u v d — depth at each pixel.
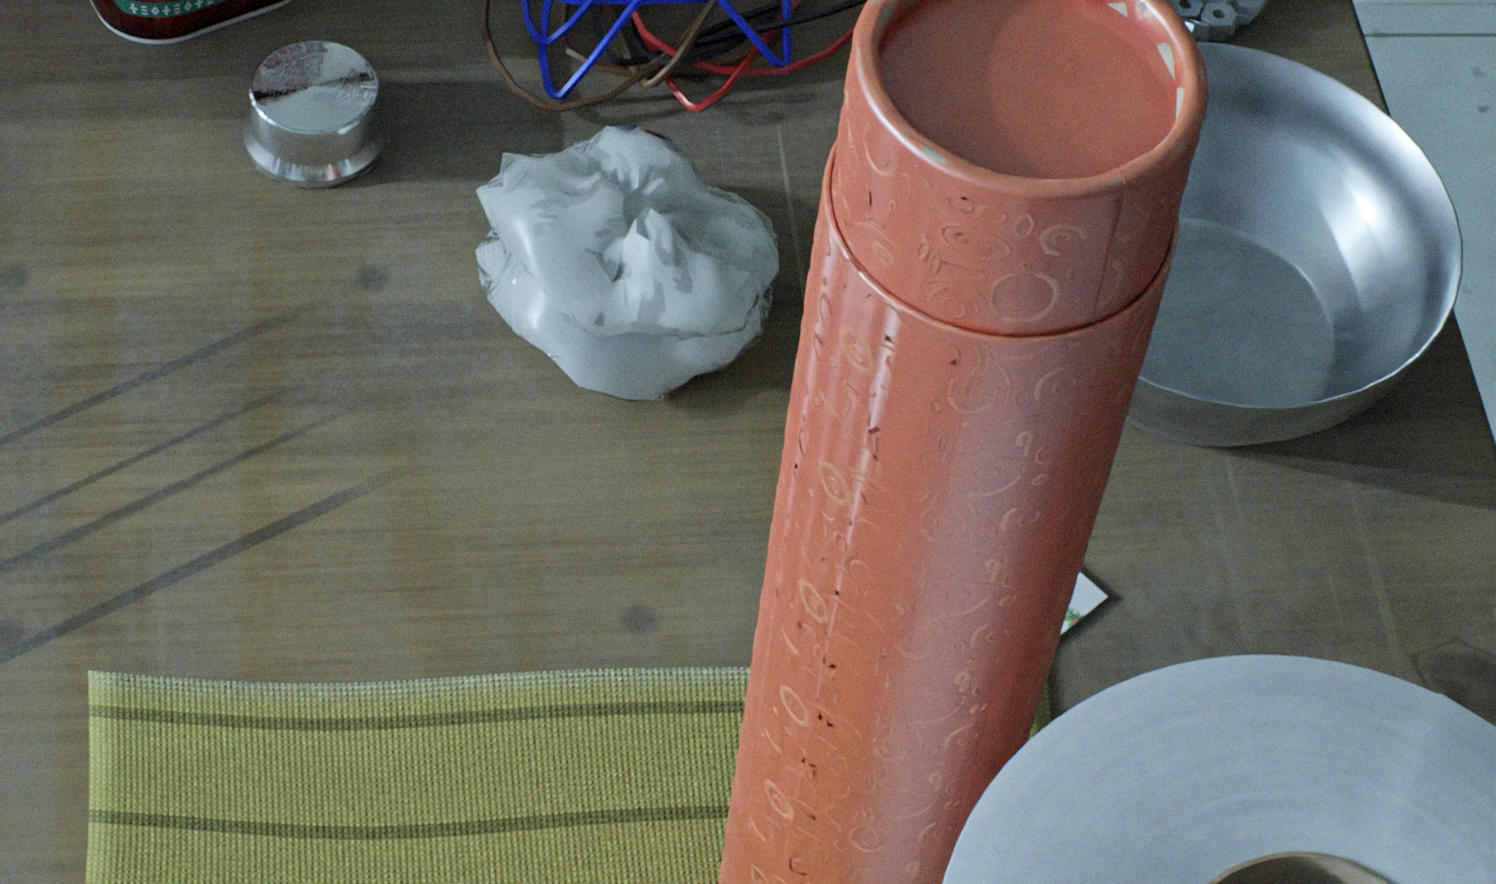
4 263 0.823
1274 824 0.478
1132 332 0.479
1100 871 0.470
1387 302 0.829
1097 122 0.458
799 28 0.903
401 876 0.715
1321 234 0.852
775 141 0.874
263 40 0.883
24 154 0.848
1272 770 0.484
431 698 0.746
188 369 0.805
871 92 0.450
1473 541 0.805
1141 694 0.491
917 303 0.468
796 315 0.834
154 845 0.713
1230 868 0.471
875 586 0.528
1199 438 0.784
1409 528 0.806
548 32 0.894
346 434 0.796
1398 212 0.833
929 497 0.502
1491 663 0.780
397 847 0.720
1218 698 0.492
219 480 0.783
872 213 0.463
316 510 0.780
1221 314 0.845
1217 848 0.474
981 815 0.475
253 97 0.840
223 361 0.808
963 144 0.453
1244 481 0.811
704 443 0.804
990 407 0.480
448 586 0.769
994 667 0.549
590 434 0.803
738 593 0.775
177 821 0.718
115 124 0.858
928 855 0.607
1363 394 0.769
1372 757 0.487
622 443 0.802
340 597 0.764
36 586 0.758
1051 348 0.469
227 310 0.819
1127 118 0.459
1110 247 0.455
